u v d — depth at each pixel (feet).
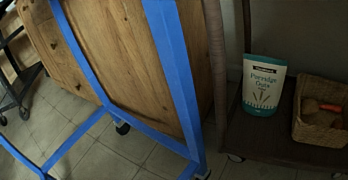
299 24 1.659
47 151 2.651
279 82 1.463
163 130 2.181
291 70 2.167
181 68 0.764
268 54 2.258
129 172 2.116
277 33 1.961
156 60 1.355
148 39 1.242
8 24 4.380
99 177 2.117
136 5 1.073
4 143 1.107
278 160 1.287
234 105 1.937
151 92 1.744
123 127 2.542
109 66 1.805
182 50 0.734
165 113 1.849
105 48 1.615
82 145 2.627
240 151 1.504
